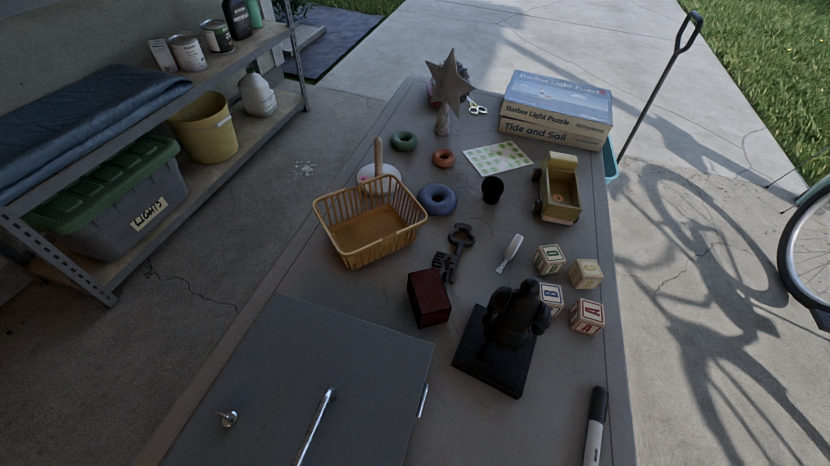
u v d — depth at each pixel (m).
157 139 1.382
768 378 1.263
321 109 2.269
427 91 0.982
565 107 0.861
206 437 0.355
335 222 0.678
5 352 1.155
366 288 0.585
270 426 0.365
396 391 0.396
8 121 1.093
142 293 1.327
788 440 1.130
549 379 0.504
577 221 0.722
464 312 0.567
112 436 1.020
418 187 0.760
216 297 1.336
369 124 2.188
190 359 1.178
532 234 0.690
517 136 0.918
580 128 0.850
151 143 1.373
